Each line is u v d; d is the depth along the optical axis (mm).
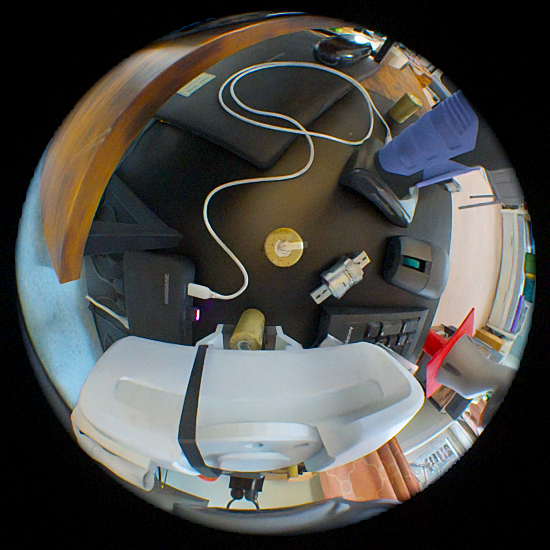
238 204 145
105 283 161
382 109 116
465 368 238
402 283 135
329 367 84
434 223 145
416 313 149
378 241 151
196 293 143
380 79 98
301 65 89
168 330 138
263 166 128
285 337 128
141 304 133
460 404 299
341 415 51
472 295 969
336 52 58
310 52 80
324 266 157
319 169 138
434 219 144
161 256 127
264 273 158
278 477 307
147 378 56
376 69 81
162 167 135
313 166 138
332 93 101
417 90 91
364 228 149
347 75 91
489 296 986
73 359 127
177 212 146
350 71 88
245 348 118
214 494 220
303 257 155
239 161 137
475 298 978
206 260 155
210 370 74
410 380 58
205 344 95
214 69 89
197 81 93
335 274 134
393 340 149
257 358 89
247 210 147
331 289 132
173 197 143
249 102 105
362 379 72
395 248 137
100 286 162
